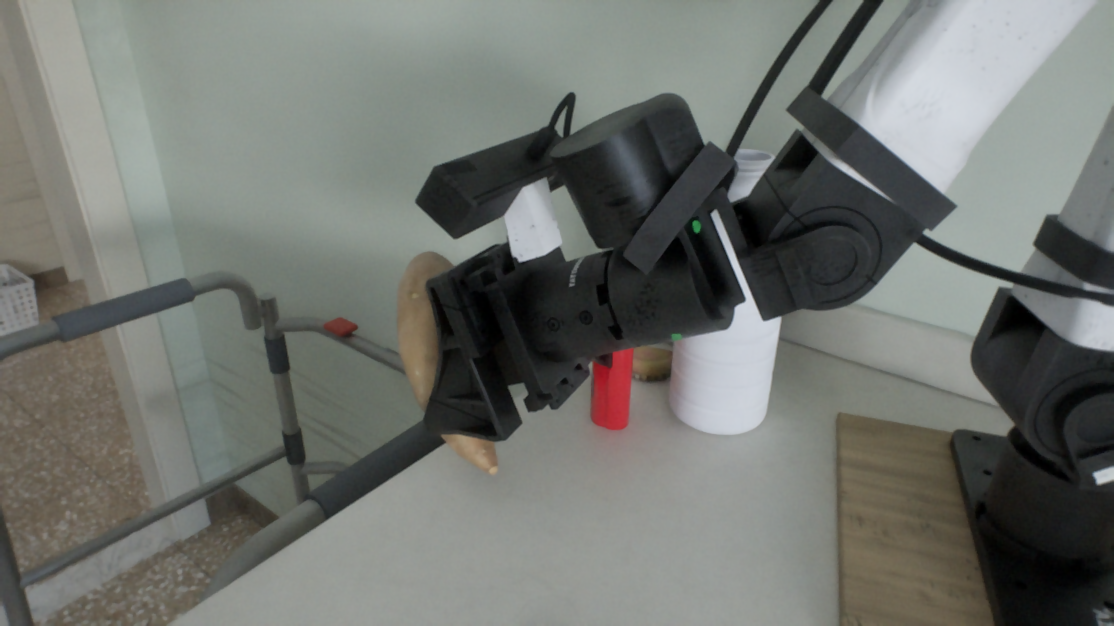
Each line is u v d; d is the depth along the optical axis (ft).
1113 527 1.310
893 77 1.031
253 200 4.084
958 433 1.725
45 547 5.474
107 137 4.357
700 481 1.658
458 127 2.891
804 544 1.486
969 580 1.366
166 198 4.760
